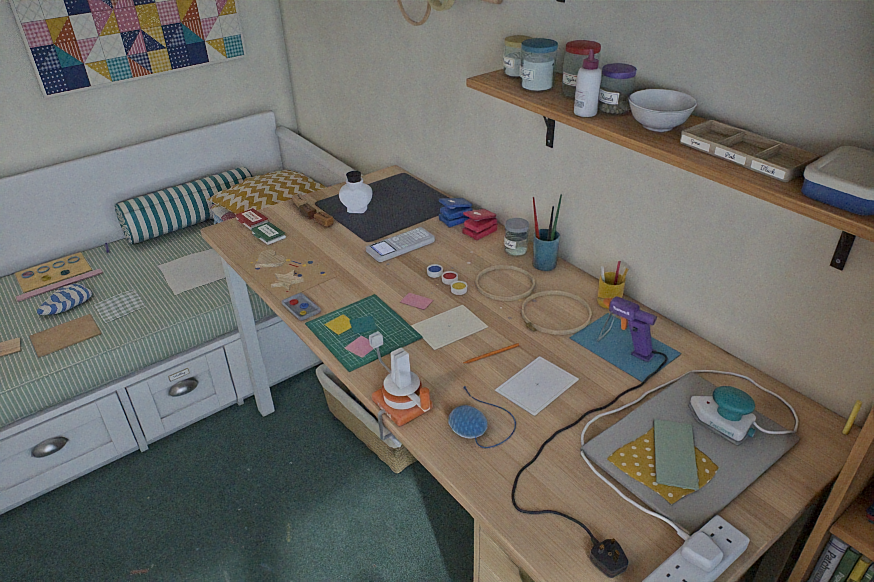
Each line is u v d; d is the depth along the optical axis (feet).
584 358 4.799
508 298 5.379
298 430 7.572
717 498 3.742
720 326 4.800
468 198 6.704
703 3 4.021
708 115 4.266
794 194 3.415
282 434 7.527
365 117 7.751
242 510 6.703
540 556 3.519
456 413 4.187
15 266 7.790
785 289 4.283
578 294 5.445
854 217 3.209
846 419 4.268
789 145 3.725
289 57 8.757
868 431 3.161
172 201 8.128
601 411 4.368
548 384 4.577
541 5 5.031
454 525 6.508
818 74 3.651
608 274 5.294
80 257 7.940
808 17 3.586
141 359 6.829
